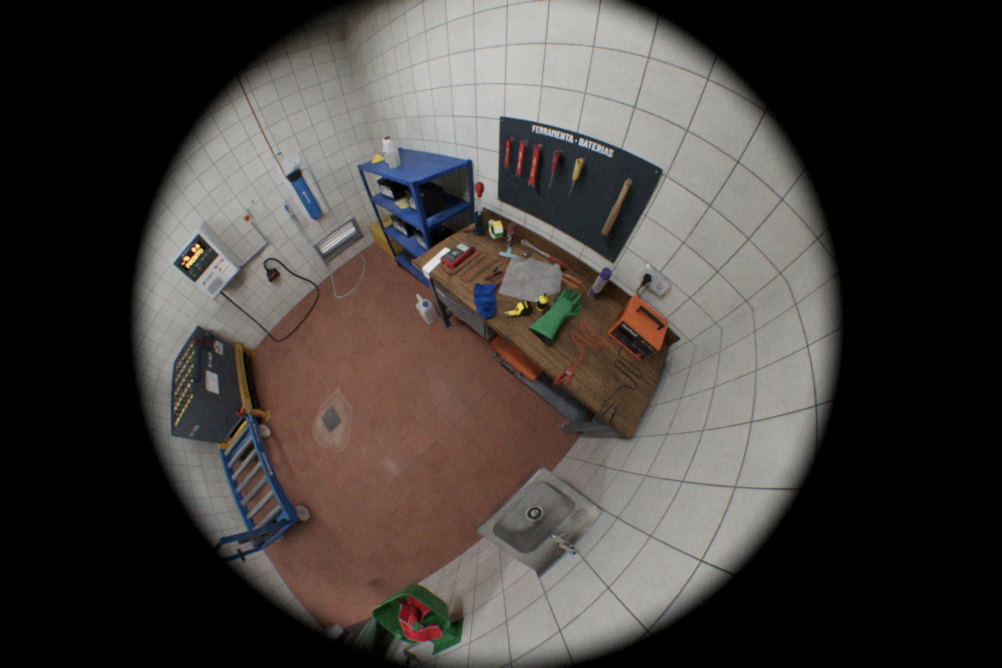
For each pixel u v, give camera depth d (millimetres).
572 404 1471
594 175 692
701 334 734
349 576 752
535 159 790
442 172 1019
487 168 1072
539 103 580
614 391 833
